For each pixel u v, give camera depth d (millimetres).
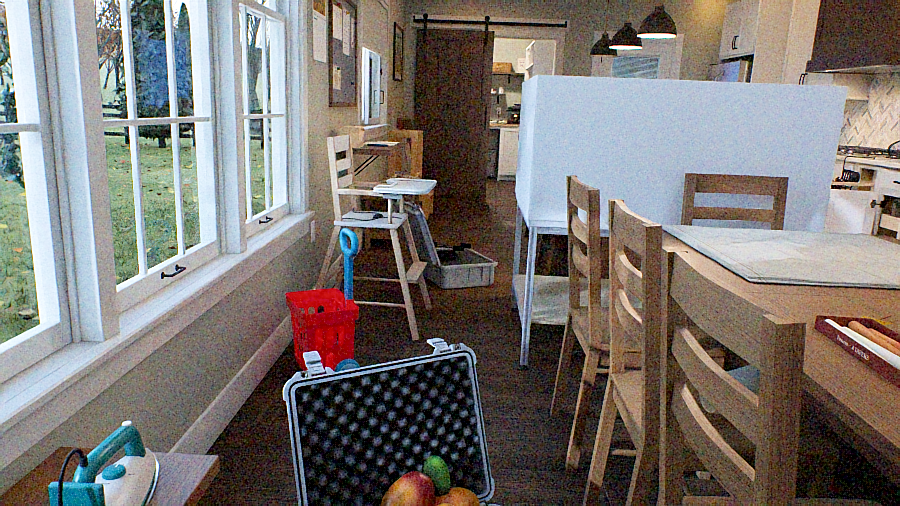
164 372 1839
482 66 7906
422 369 1628
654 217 2723
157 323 1689
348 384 1527
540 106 2644
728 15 7289
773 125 2614
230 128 2281
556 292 3372
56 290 1426
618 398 1742
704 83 2591
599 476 1870
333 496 1501
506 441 2291
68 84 1364
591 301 1983
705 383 948
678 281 1057
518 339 3305
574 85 2619
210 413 2161
